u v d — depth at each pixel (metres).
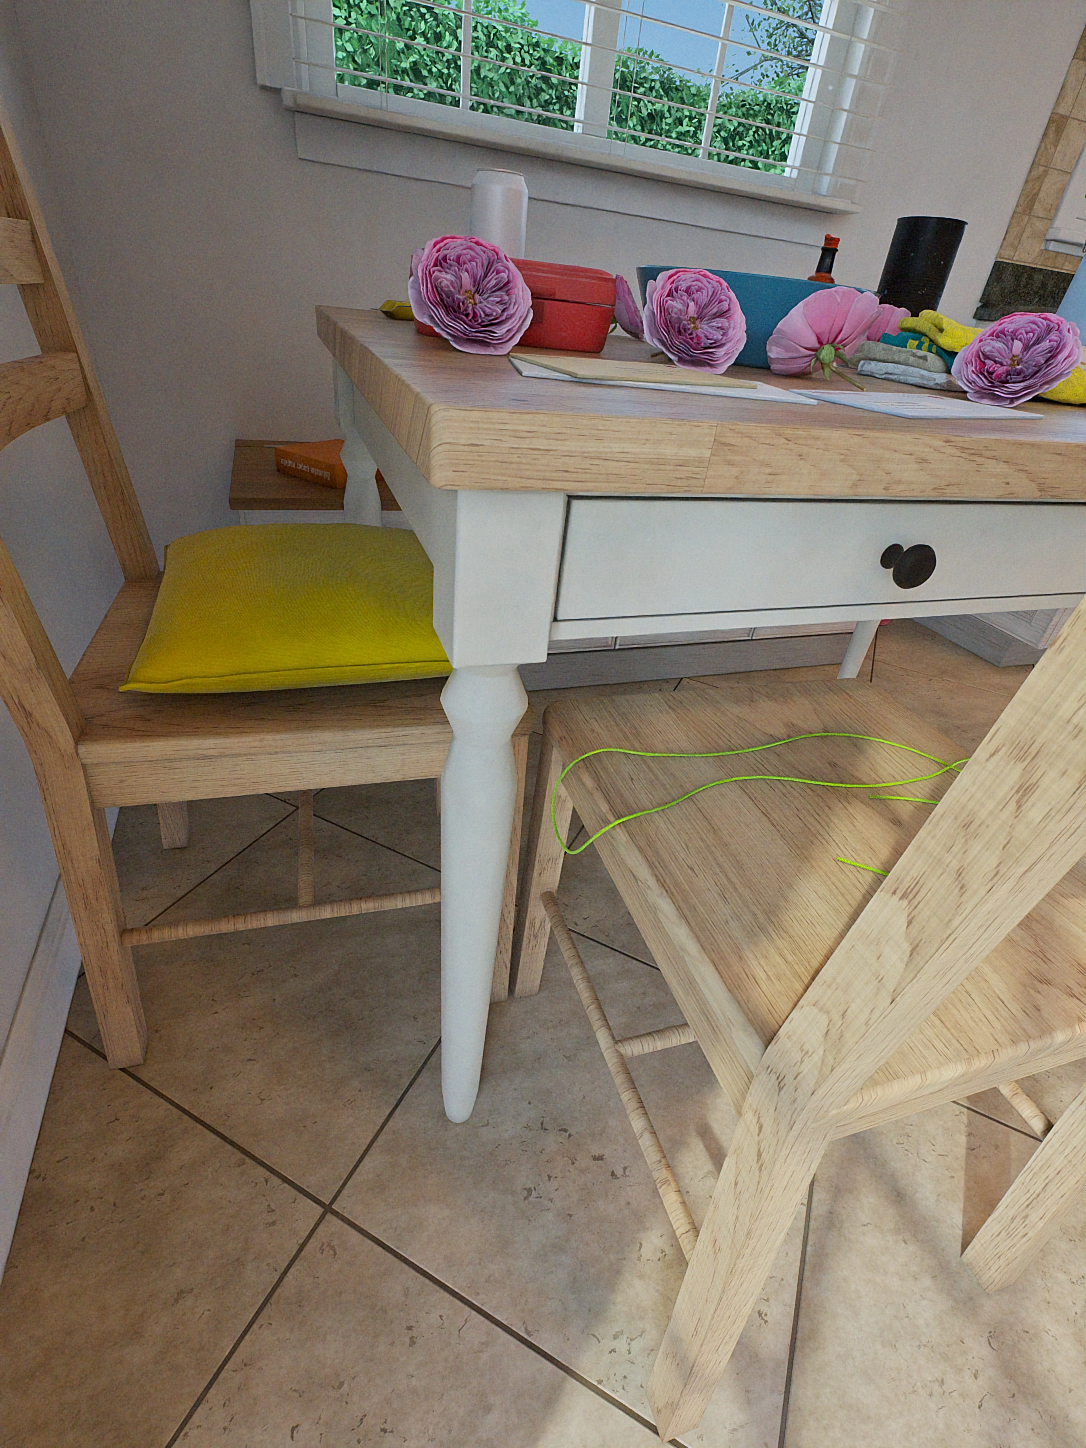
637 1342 0.624
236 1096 0.770
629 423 0.354
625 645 1.637
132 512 0.798
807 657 1.863
